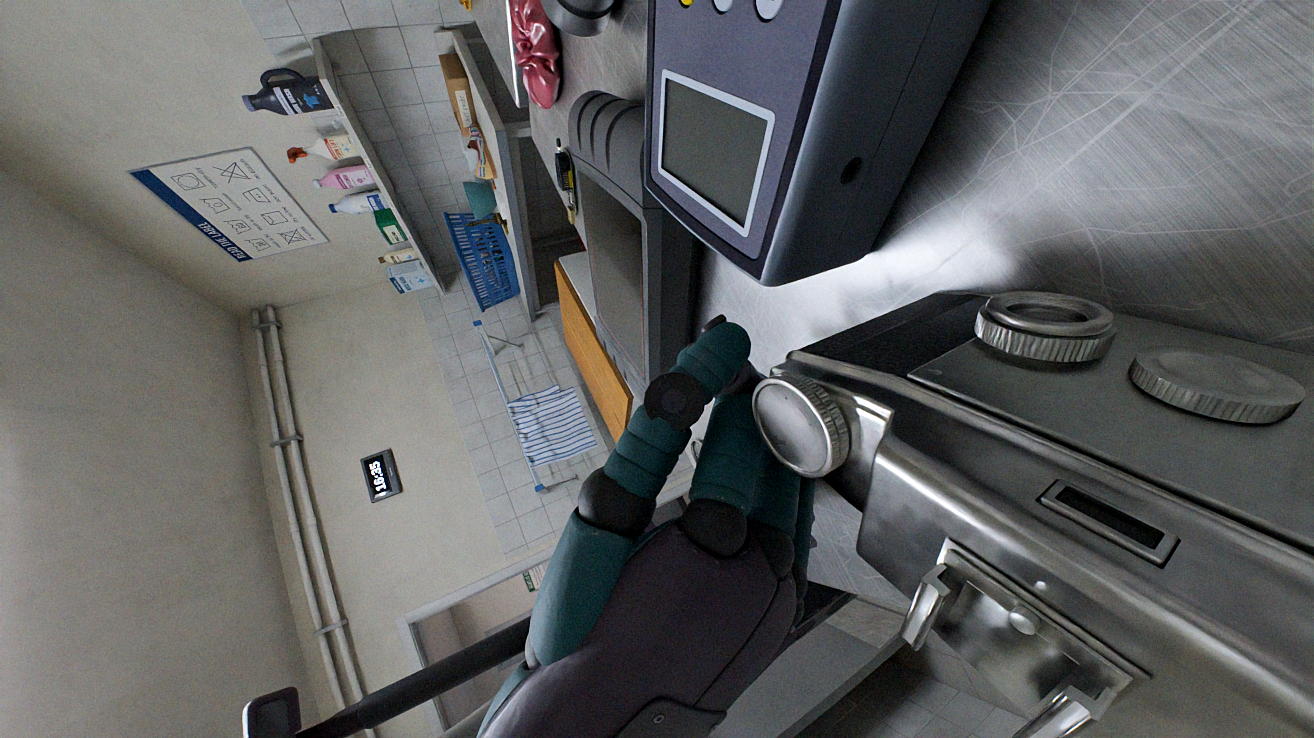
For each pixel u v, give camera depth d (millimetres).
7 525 818
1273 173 55
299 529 1775
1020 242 93
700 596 87
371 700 581
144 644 1024
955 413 61
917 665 1599
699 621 87
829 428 73
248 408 1931
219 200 1487
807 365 88
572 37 282
